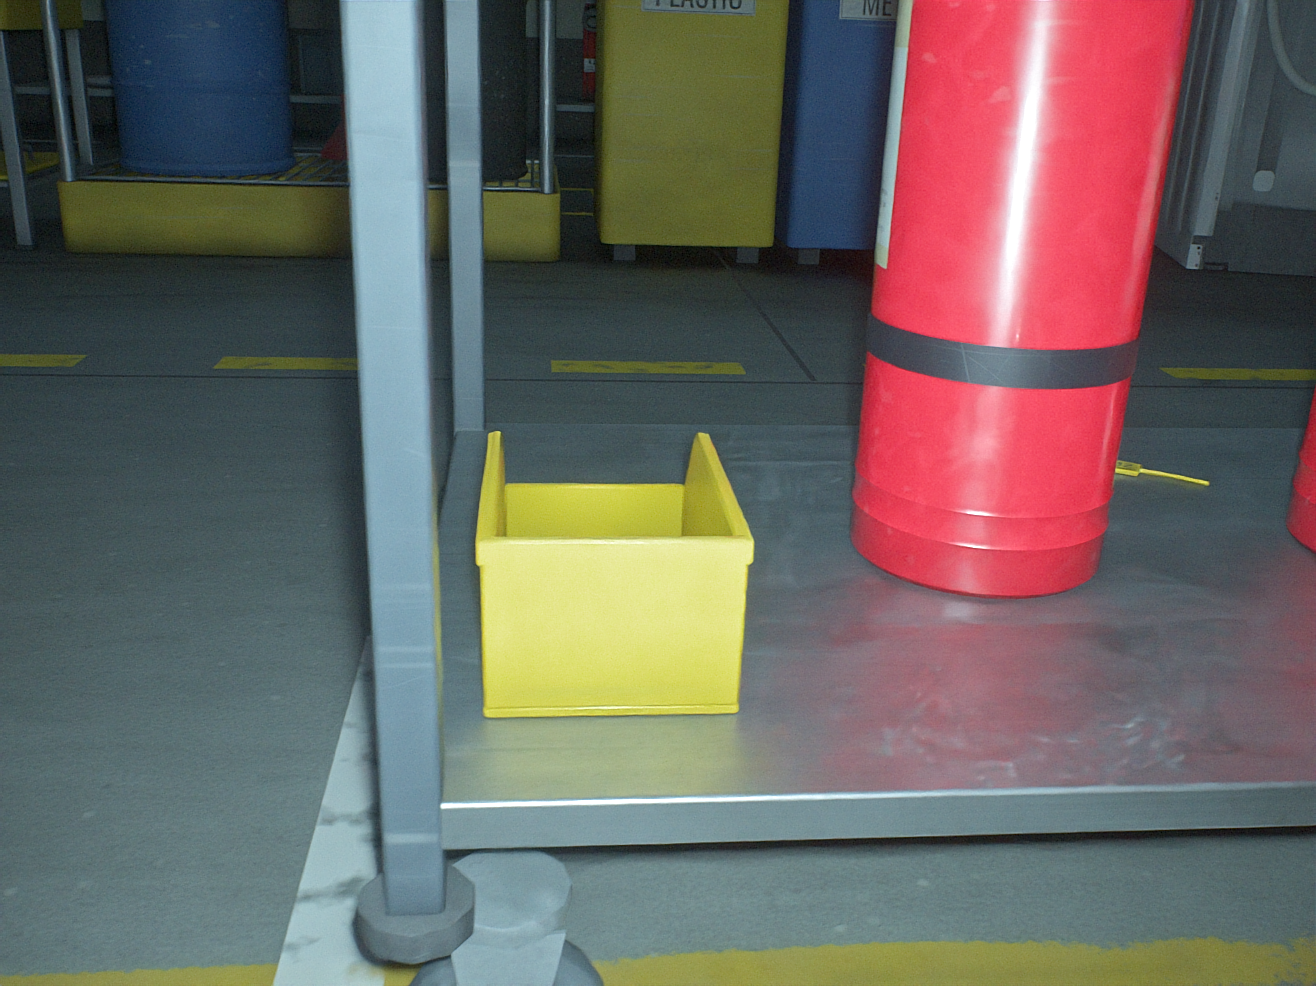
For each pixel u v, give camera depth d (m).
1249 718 0.623
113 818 0.845
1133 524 0.866
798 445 1.002
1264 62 2.863
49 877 0.786
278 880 0.791
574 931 0.757
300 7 5.432
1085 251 0.671
